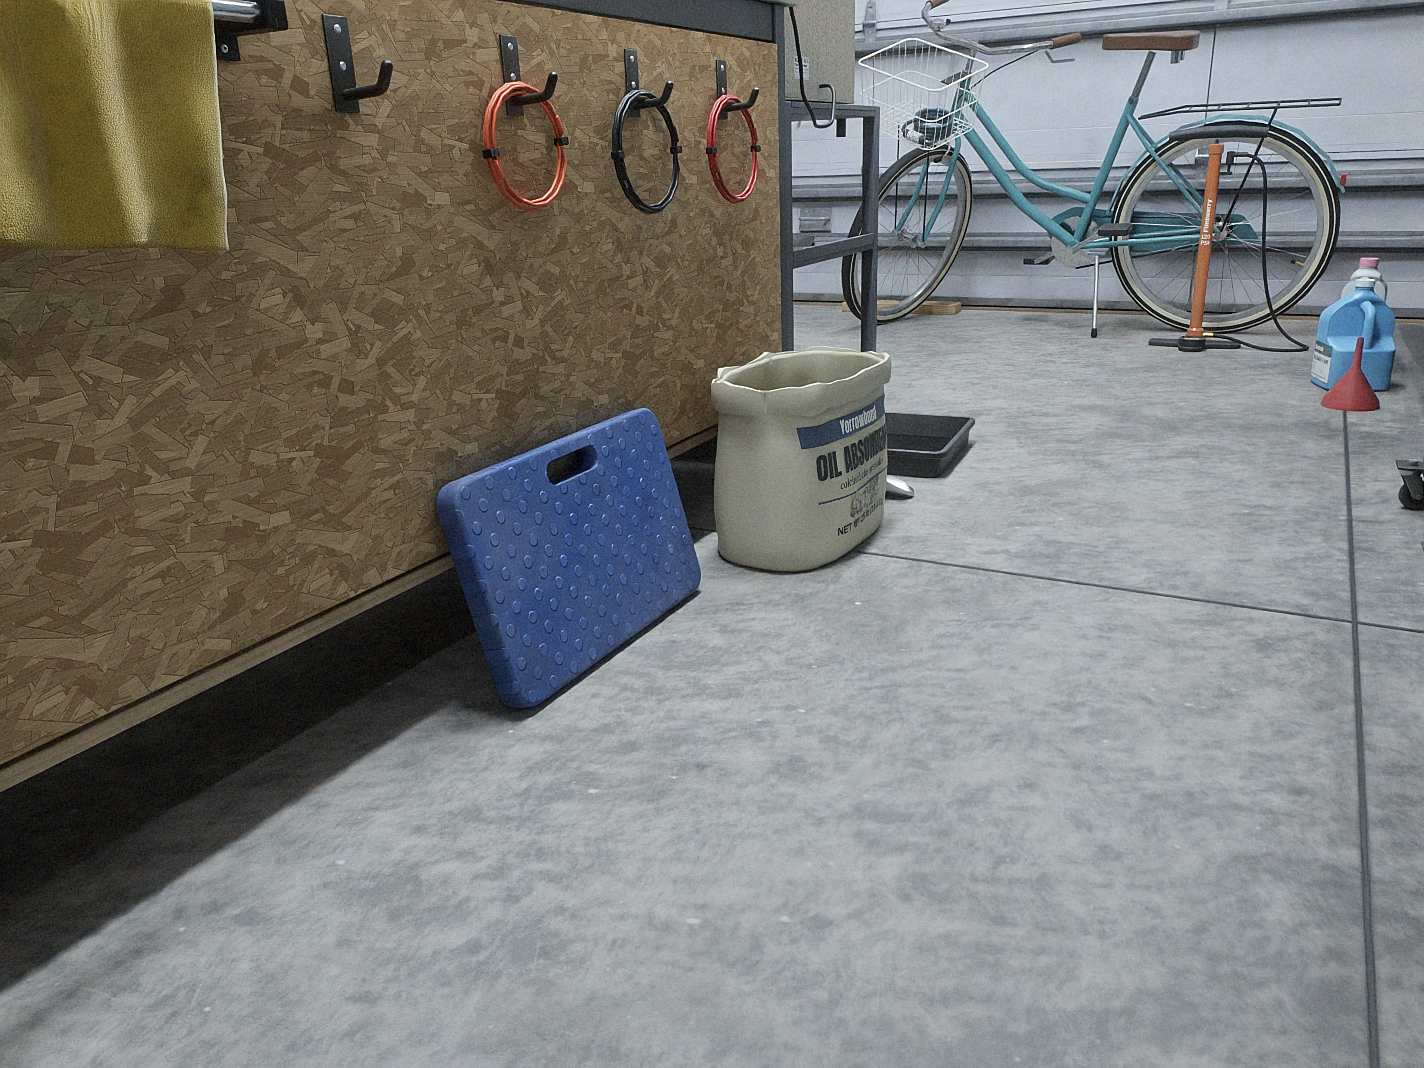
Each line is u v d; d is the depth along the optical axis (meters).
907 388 2.898
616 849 1.011
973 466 2.170
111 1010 0.840
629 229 1.492
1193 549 1.686
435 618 1.546
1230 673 1.293
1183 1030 0.780
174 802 1.117
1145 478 2.048
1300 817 1.016
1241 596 1.507
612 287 1.474
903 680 1.309
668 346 1.625
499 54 1.216
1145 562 1.642
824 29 2.128
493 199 1.239
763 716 1.239
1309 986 0.815
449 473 1.234
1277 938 0.865
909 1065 0.760
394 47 1.080
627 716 1.252
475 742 1.209
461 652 1.435
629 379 1.542
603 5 1.388
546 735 1.218
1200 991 0.814
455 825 1.058
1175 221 3.502
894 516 1.894
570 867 0.988
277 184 0.980
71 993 0.860
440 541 1.235
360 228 1.072
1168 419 2.468
